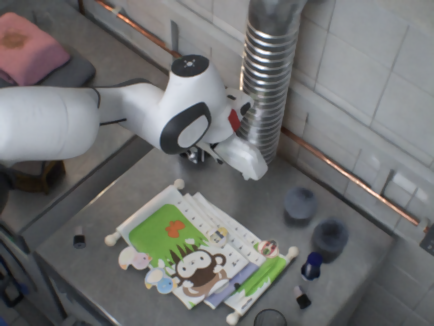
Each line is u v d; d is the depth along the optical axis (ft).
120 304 4.455
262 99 4.381
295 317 4.484
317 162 5.277
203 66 3.642
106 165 5.182
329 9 4.048
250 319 4.455
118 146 5.189
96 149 5.158
